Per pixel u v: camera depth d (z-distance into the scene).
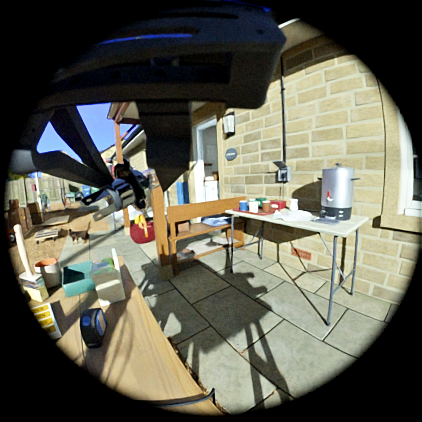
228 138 2.627
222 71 0.058
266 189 2.205
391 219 1.203
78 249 2.862
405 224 1.121
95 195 0.116
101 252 2.731
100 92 0.054
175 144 0.076
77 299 0.470
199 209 2.070
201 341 1.146
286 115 1.843
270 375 0.875
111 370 0.269
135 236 2.900
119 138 3.277
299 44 1.554
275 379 0.846
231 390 0.806
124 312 0.428
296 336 1.127
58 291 0.500
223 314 1.397
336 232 1.053
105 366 0.275
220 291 1.701
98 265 0.493
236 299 1.573
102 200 10.826
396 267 1.220
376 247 1.346
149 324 0.390
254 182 2.345
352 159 1.418
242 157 2.456
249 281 1.840
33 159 0.073
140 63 0.070
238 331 1.218
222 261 2.310
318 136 1.619
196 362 0.989
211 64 0.072
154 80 0.054
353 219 1.309
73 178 0.108
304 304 1.433
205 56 0.067
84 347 0.311
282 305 1.450
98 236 3.566
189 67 0.057
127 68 0.056
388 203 1.238
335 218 1.300
